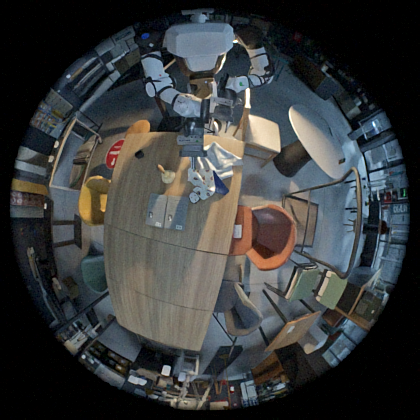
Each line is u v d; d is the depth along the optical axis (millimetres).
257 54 177
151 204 585
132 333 1264
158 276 600
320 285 734
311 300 1323
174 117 1411
